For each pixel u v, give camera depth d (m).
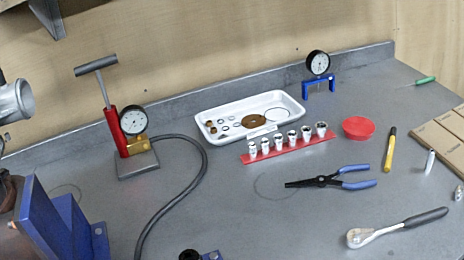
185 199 0.590
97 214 0.580
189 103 0.806
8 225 0.305
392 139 0.619
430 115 0.688
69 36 0.636
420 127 0.643
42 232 0.319
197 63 0.784
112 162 0.709
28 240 0.314
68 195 0.497
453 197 0.477
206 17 0.732
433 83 0.810
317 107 0.779
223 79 0.831
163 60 0.750
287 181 0.593
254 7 0.758
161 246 0.507
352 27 0.884
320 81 0.796
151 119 0.791
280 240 0.489
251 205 0.558
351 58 0.912
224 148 0.698
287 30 0.821
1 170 0.408
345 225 0.489
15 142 0.699
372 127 0.658
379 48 0.932
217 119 0.788
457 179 0.509
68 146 0.742
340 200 0.534
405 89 0.799
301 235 0.490
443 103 0.721
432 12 0.971
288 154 0.654
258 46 0.817
